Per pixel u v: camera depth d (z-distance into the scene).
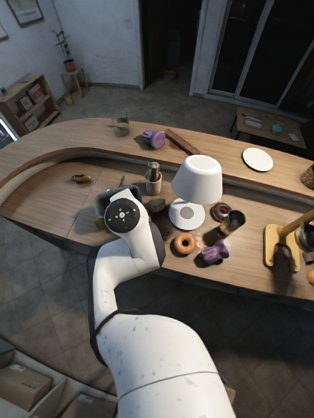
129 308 0.219
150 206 0.813
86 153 1.018
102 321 0.201
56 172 0.988
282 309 1.378
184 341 0.152
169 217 0.847
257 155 0.849
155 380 0.118
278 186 0.764
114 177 0.967
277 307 1.389
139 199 0.746
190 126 2.601
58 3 2.082
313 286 0.674
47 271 1.541
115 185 0.940
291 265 0.713
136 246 0.318
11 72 1.914
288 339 1.249
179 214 0.836
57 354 1.200
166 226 0.824
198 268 0.728
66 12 2.165
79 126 0.972
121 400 0.119
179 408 0.098
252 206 0.880
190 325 1.344
